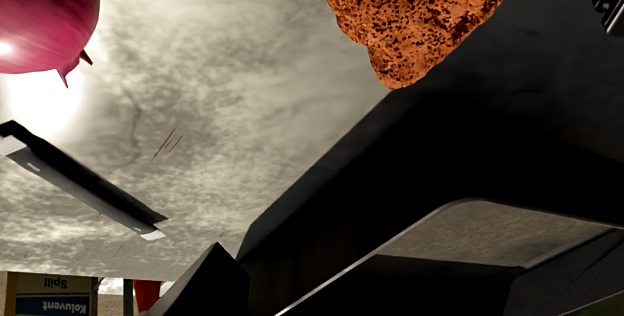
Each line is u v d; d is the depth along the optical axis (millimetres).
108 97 204
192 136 237
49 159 225
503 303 515
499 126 262
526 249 456
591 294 450
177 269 364
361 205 262
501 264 481
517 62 234
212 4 176
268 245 334
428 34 149
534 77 246
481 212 365
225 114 228
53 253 310
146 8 173
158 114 220
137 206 281
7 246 293
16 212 264
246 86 215
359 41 151
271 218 323
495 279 517
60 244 302
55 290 2100
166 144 238
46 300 2060
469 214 364
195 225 312
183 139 238
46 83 193
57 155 231
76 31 127
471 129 243
